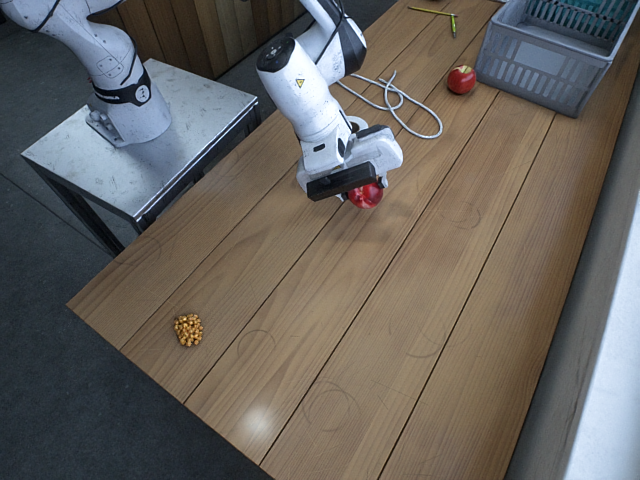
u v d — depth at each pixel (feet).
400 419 2.016
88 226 3.738
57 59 8.564
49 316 5.133
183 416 4.430
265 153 3.116
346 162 2.248
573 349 2.062
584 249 2.775
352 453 1.931
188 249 2.619
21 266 5.571
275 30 8.802
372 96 3.502
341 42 2.009
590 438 1.367
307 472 1.887
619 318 1.618
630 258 1.779
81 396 4.559
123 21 5.751
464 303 2.376
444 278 2.471
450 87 3.453
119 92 2.695
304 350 2.227
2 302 5.253
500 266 2.513
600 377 1.485
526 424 2.141
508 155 3.070
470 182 2.917
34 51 8.778
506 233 2.656
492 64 3.415
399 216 2.749
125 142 3.007
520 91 3.426
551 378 2.144
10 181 6.512
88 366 4.758
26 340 4.948
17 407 4.489
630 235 1.853
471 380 2.119
